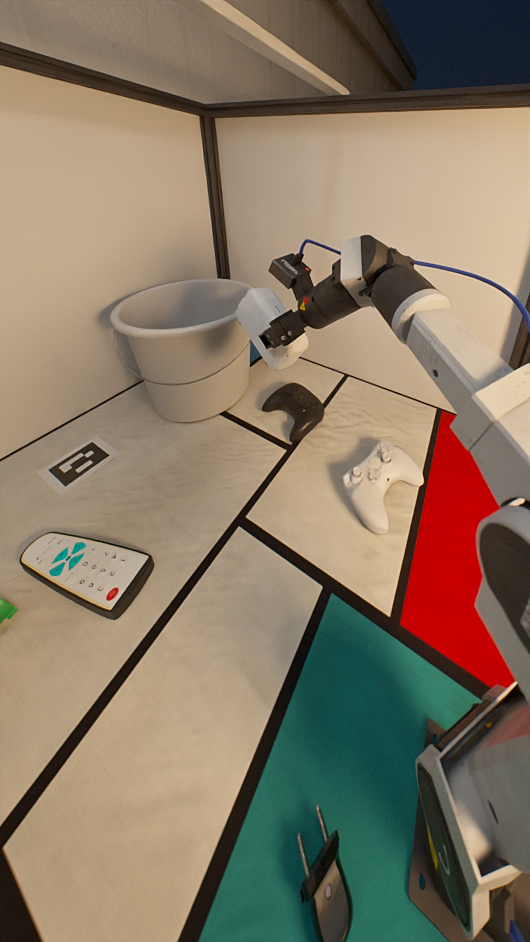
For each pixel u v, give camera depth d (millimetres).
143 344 548
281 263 372
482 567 140
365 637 360
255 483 531
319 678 328
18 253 514
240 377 693
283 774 274
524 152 511
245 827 251
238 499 503
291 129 697
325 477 550
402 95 543
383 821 257
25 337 543
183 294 757
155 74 835
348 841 248
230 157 803
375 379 807
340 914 214
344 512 494
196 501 495
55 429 611
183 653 339
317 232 750
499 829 168
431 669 340
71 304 598
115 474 530
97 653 335
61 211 556
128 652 337
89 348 642
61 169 545
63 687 312
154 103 659
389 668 338
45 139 518
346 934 208
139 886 228
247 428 644
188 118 748
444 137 559
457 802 182
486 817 178
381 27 2094
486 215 566
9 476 515
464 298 632
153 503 488
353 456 595
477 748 195
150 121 668
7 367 529
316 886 219
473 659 349
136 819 251
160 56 839
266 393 751
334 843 234
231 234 889
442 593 404
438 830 197
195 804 259
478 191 560
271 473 550
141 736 288
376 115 602
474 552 452
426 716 309
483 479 566
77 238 586
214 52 992
